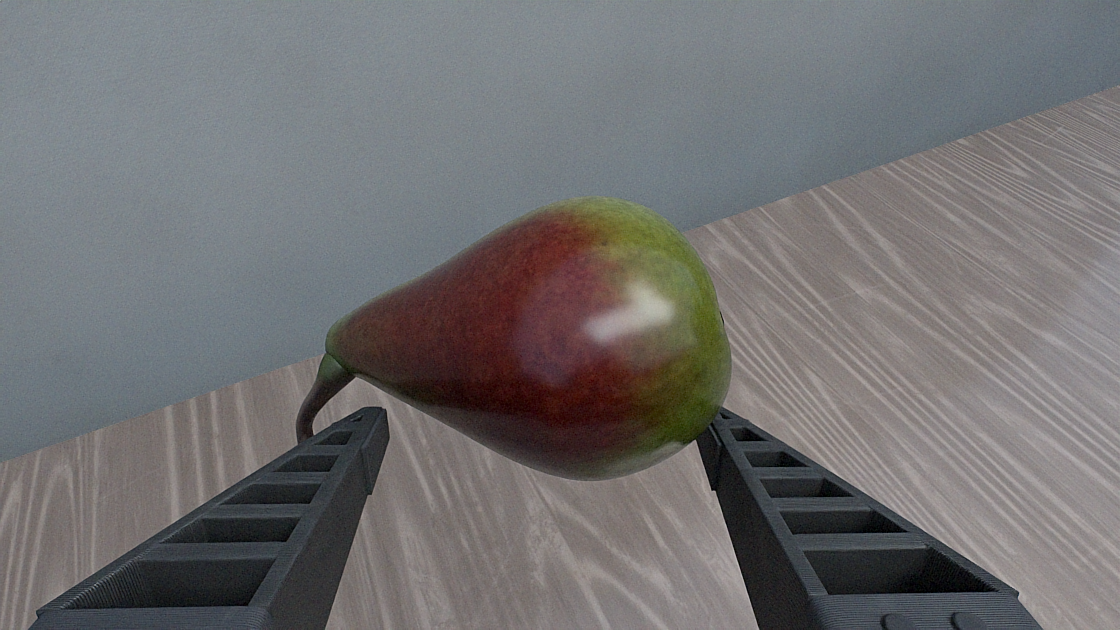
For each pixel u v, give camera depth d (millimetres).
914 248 709
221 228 588
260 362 708
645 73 714
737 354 604
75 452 538
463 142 655
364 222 658
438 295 131
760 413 556
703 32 714
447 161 660
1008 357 597
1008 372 584
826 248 711
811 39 795
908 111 1000
